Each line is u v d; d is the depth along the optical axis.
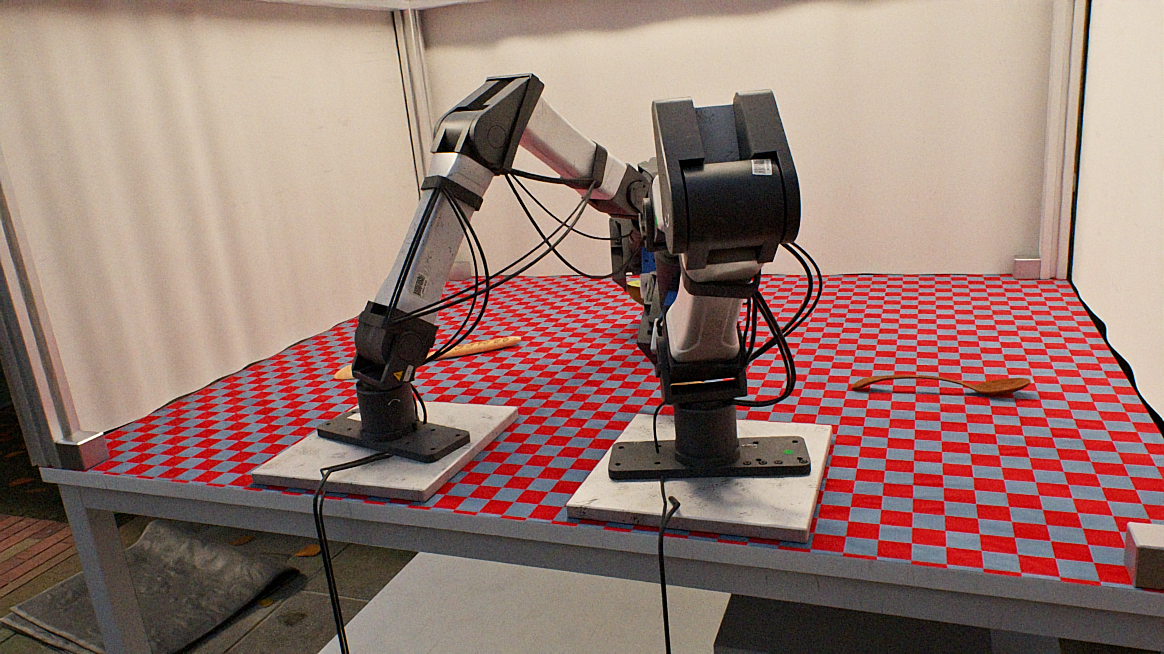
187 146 1.270
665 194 0.612
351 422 1.035
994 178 1.478
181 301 1.264
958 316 1.305
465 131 0.975
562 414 1.065
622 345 1.317
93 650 1.958
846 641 1.232
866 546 0.718
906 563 0.690
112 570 1.104
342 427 1.021
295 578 2.226
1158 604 0.629
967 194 1.504
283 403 1.200
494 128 0.981
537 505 0.841
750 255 0.637
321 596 2.135
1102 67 1.221
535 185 1.790
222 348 1.344
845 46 1.505
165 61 1.231
